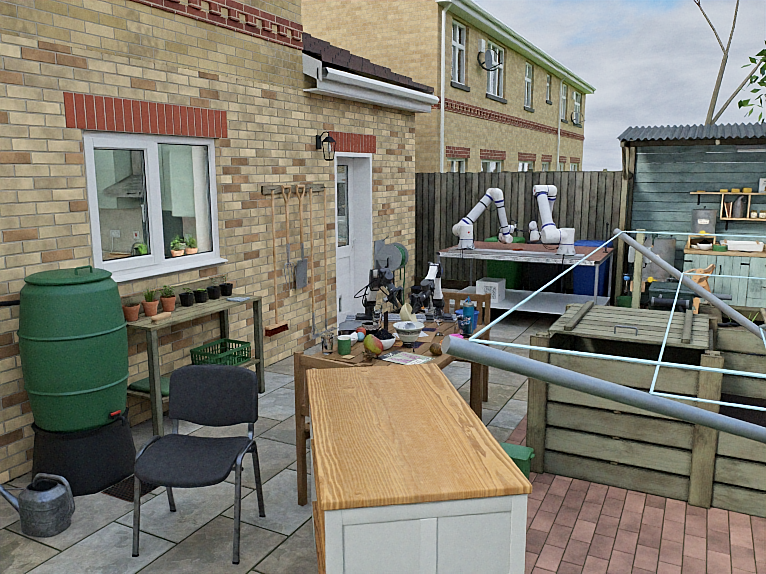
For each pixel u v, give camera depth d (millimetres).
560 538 3199
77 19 3980
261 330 5229
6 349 3733
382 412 2471
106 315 3616
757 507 3381
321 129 6560
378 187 7784
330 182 6788
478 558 1930
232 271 5485
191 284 5017
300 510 3474
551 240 6997
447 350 708
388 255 7724
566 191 8907
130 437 3934
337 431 2292
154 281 4705
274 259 5873
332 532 1836
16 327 3778
